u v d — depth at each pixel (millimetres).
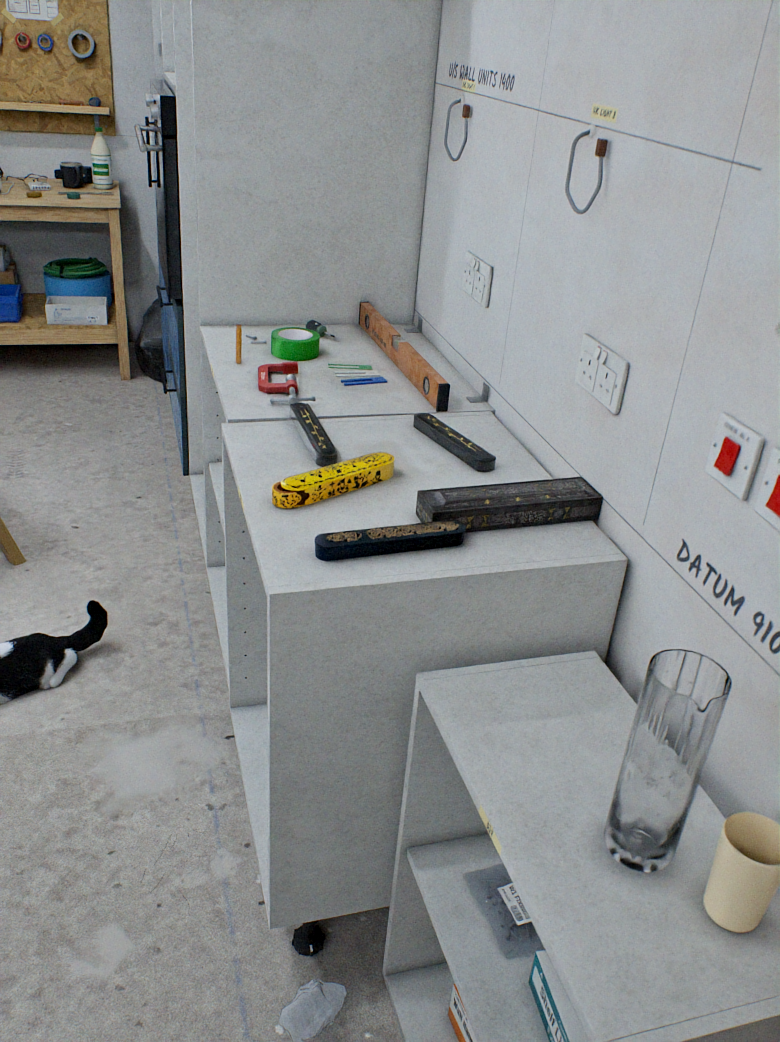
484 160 1876
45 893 1804
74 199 3844
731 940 992
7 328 4013
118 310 4078
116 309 4073
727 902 981
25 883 1821
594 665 1407
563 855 1077
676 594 1308
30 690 2311
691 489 1256
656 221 1294
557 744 1245
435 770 1449
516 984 1319
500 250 1828
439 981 1684
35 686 2314
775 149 1052
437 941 1680
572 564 1378
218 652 2517
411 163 2199
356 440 1725
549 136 1591
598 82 1421
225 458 1773
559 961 954
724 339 1165
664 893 1040
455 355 2118
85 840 1924
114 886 1831
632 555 1417
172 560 2912
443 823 1519
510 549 1405
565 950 966
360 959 1731
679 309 1254
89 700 2306
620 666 1476
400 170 2200
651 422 1341
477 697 1319
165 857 1902
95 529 3043
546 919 998
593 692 1349
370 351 2180
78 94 4086
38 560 2852
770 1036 939
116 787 2060
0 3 3845
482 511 1430
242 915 1795
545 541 1434
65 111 3986
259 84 2025
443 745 1426
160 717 2271
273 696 1348
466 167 1974
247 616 1971
